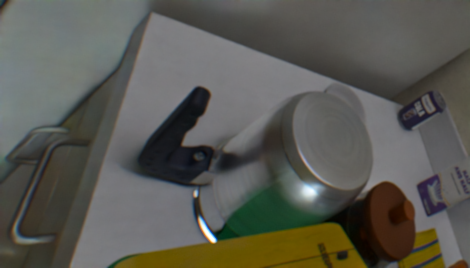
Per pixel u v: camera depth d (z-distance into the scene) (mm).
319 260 104
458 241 653
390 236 342
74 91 474
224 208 279
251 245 117
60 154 394
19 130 497
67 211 302
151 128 295
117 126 274
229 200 277
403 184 605
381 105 711
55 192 345
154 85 319
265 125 287
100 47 430
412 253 500
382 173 567
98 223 231
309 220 285
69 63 433
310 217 281
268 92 444
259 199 268
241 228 280
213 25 466
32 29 379
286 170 263
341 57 636
